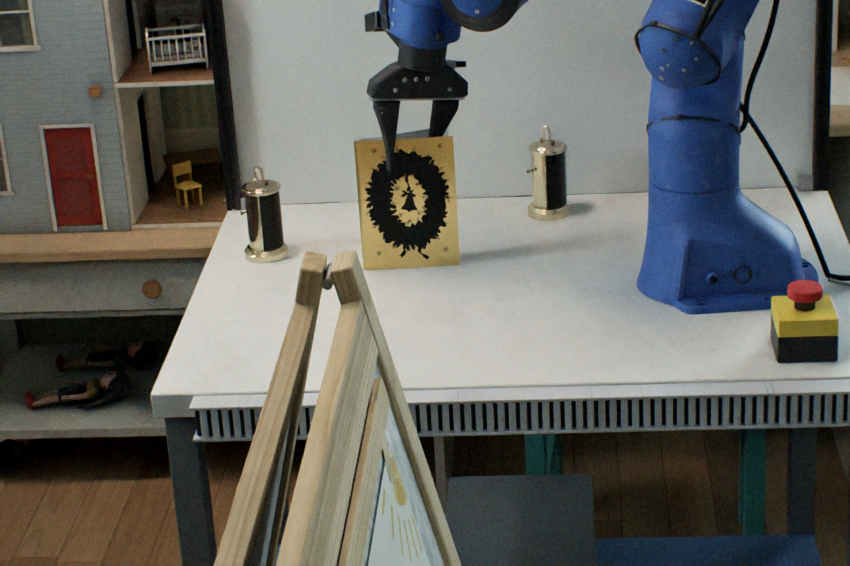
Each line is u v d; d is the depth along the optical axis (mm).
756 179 2632
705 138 2211
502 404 2087
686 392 2075
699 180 2230
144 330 3865
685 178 2232
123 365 3721
